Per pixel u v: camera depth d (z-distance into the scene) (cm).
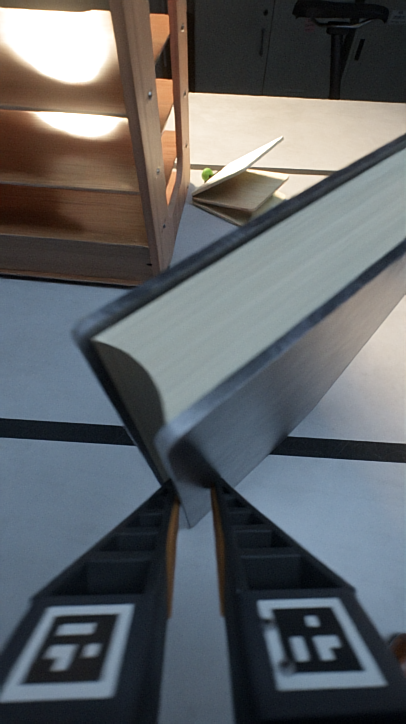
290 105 67.6
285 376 8.4
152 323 7.2
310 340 7.5
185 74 38.6
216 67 198.4
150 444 13.5
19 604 22.8
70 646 5.3
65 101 23.6
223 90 208.1
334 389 32.4
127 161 30.3
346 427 30.3
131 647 5.3
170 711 20.1
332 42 93.6
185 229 45.2
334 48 94.2
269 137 60.0
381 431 30.1
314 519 26.1
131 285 37.9
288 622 5.7
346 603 6.2
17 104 23.2
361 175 10.6
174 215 40.7
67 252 35.4
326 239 8.8
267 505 26.5
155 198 30.0
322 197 10.0
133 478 27.4
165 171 40.2
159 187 31.1
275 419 13.5
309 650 5.2
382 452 29.1
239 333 7.1
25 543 24.7
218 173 48.6
